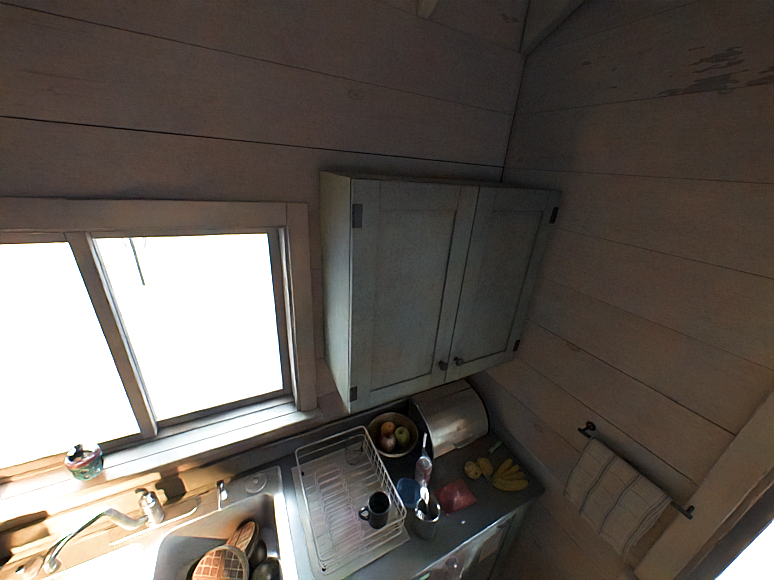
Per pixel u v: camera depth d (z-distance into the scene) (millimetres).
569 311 1092
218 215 837
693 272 776
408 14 878
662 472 893
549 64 1043
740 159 680
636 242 880
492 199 895
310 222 982
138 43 654
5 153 627
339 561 975
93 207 710
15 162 638
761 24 631
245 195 864
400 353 980
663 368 860
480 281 1027
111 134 689
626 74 850
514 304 1175
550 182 1095
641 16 805
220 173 815
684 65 743
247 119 797
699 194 748
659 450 893
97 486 931
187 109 733
